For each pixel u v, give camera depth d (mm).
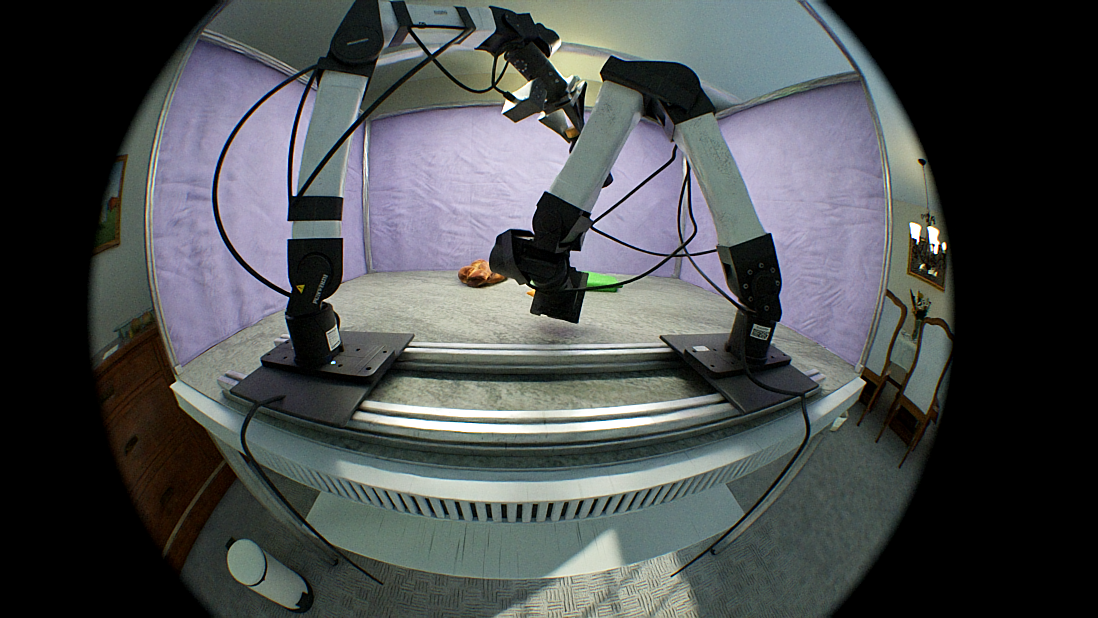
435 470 182
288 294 197
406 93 1562
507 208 1002
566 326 490
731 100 492
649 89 203
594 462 191
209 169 212
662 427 194
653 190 982
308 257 196
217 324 311
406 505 170
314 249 202
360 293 707
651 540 501
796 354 338
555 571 451
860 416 707
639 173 956
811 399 207
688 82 177
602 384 305
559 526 590
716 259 825
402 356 314
